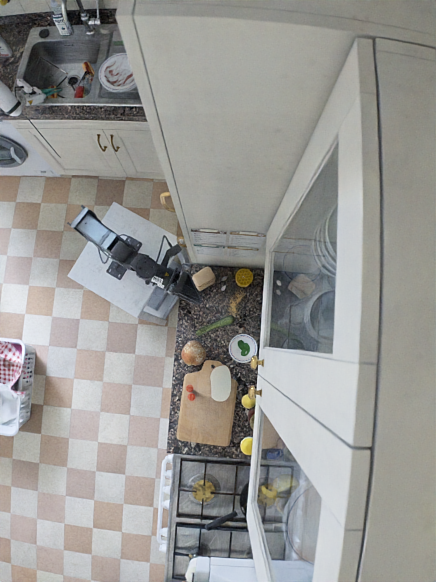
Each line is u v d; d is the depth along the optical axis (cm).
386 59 33.6
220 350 153.0
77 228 114.5
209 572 69.7
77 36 171.8
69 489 231.0
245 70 41.8
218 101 48.3
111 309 245.5
